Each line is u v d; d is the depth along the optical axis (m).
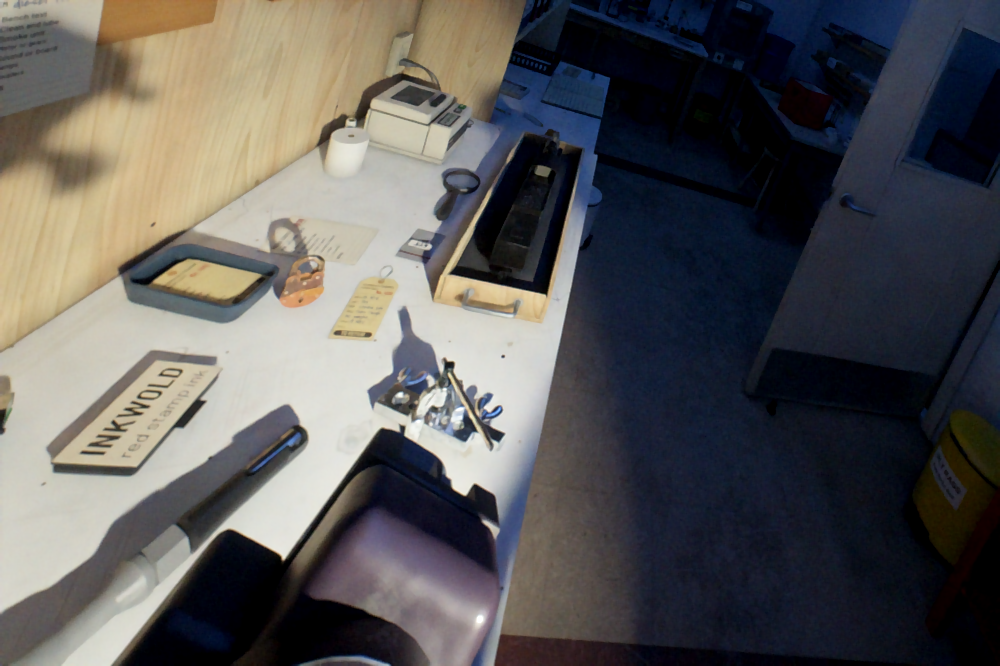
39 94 0.464
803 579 1.396
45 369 0.530
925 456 1.988
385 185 1.010
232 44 0.712
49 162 0.515
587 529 1.310
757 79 4.417
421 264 0.855
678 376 1.893
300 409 0.585
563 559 1.231
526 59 2.373
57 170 0.526
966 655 1.373
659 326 2.101
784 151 3.693
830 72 4.083
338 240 0.834
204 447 0.520
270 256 0.759
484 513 0.154
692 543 1.374
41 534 0.425
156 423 0.510
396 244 0.876
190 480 0.492
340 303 0.730
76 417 0.504
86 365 0.546
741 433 1.763
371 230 0.882
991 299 2.010
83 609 0.380
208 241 0.743
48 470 0.462
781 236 3.296
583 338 1.890
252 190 0.866
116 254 0.636
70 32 0.473
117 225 0.623
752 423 1.821
